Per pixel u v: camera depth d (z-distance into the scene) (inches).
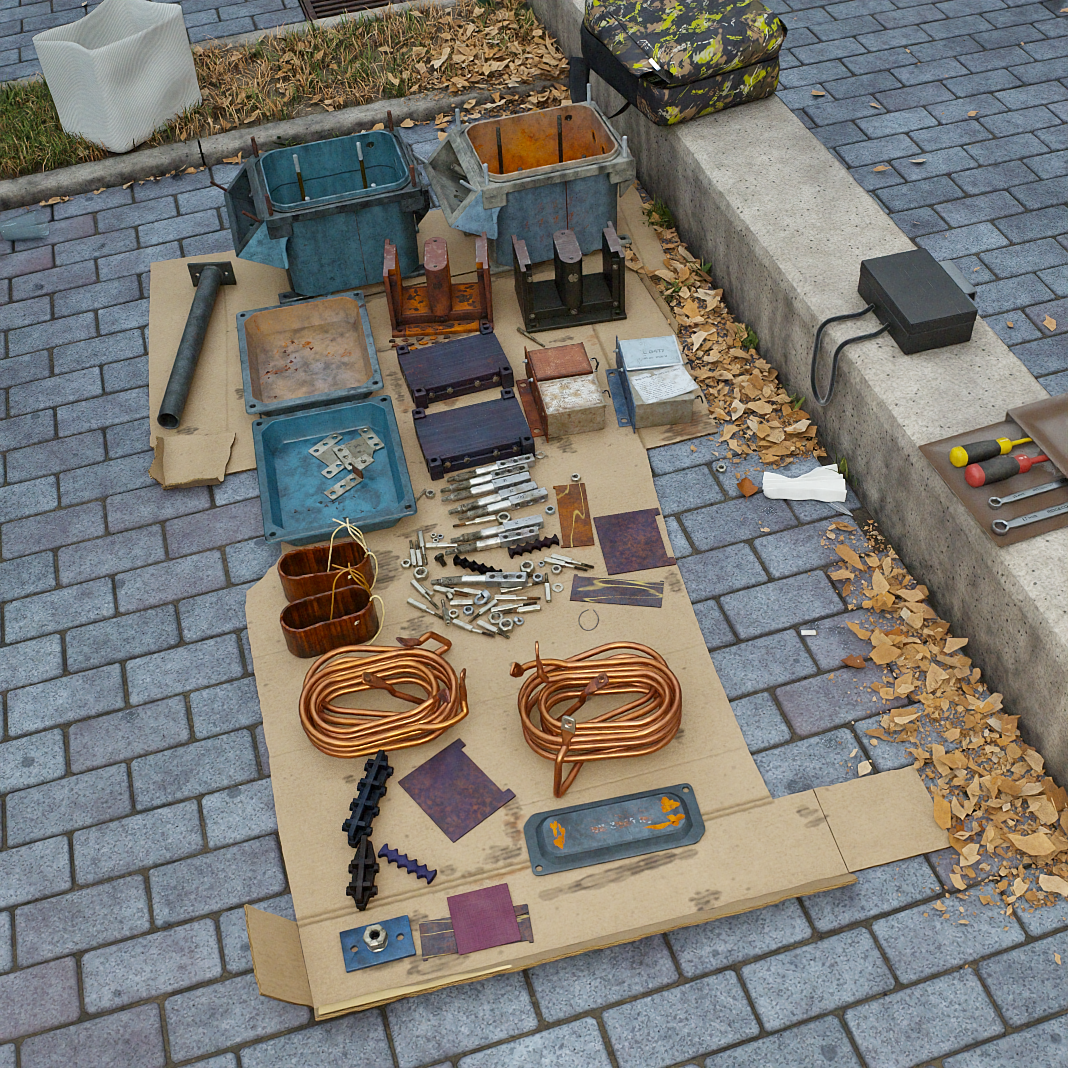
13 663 86.81
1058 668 72.89
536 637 85.71
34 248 121.47
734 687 82.40
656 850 74.32
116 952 72.06
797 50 139.76
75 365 108.63
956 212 117.27
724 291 109.75
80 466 100.10
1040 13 143.58
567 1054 66.94
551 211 109.78
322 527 90.62
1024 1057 65.39
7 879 75.51
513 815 76.61
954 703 80.48
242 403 103.57
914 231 115.51
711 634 85.38
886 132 127.20
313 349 107.49
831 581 88.24
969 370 87.94
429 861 74.80
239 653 86.54
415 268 114.05
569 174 106.88
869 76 135.21
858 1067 65.66
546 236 111.48
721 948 70.52
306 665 85.09
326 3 154.17
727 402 100.65
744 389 101.50
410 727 77.63
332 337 108.45
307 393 103.66
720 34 108.51
